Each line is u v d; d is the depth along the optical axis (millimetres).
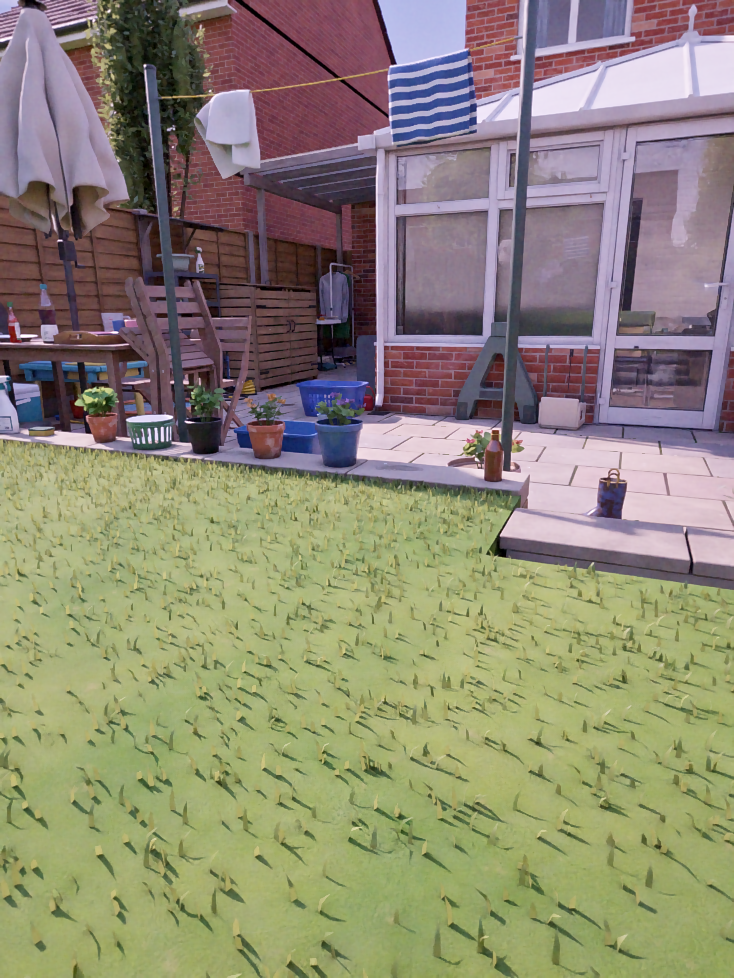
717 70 4591
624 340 4578
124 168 7103
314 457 2416
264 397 6452
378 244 5002
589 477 3314
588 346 4660
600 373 4716
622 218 4379
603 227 4462
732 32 6231
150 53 6831
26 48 2907
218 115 2325
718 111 3968
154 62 6863
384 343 5274
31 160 2862
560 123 4294
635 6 6477
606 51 6673
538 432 4528
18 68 2984
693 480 3243
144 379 3995
